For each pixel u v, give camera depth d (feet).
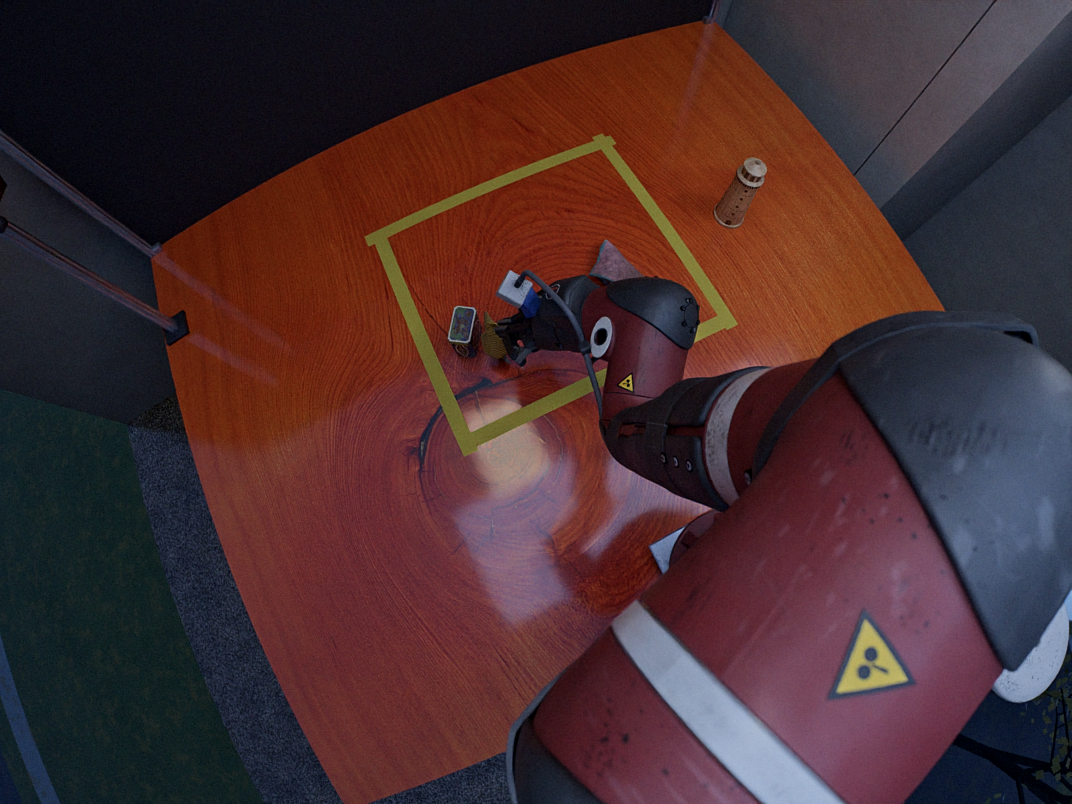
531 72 3.431
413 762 2.462
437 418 2.871
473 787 4.681
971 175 3.830
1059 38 1.686
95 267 3.225
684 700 0.333
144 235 2.961
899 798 0.284
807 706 0.295
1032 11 1.622
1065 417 0.306
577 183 3.199
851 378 0.459
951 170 3.377
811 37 3.219
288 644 2.593
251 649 4.960
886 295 3.055
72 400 4.419
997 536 0.291
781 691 0.306
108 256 3.225
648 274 3.059
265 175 3.182
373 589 2.670
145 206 2.757
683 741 0.314
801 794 0.272
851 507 0.362
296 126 2.946
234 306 3.026
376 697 2.541
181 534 5.218
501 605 2.660
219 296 3.044
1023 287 4.084
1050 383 0.324
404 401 2.891
